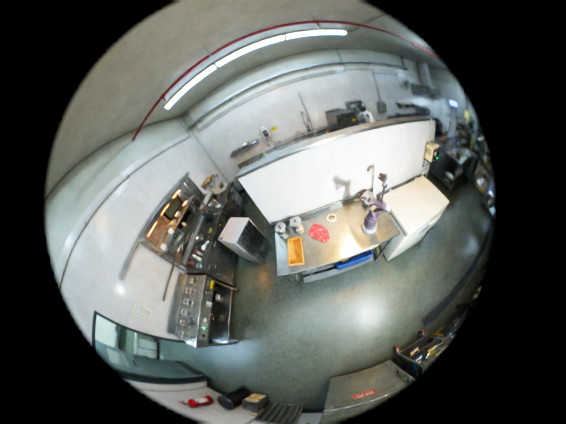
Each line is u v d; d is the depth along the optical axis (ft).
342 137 2.828
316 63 5.929
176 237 6.110
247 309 5.625
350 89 7.209
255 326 4.741
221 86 7.446
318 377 1.695
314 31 2.017
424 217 2.252
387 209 2.224
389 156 3.042
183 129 8.822
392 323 2.076
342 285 4.658
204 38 1.373
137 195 4.338
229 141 11.220
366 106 8.058
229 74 6.016
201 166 10.490
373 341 2.001
